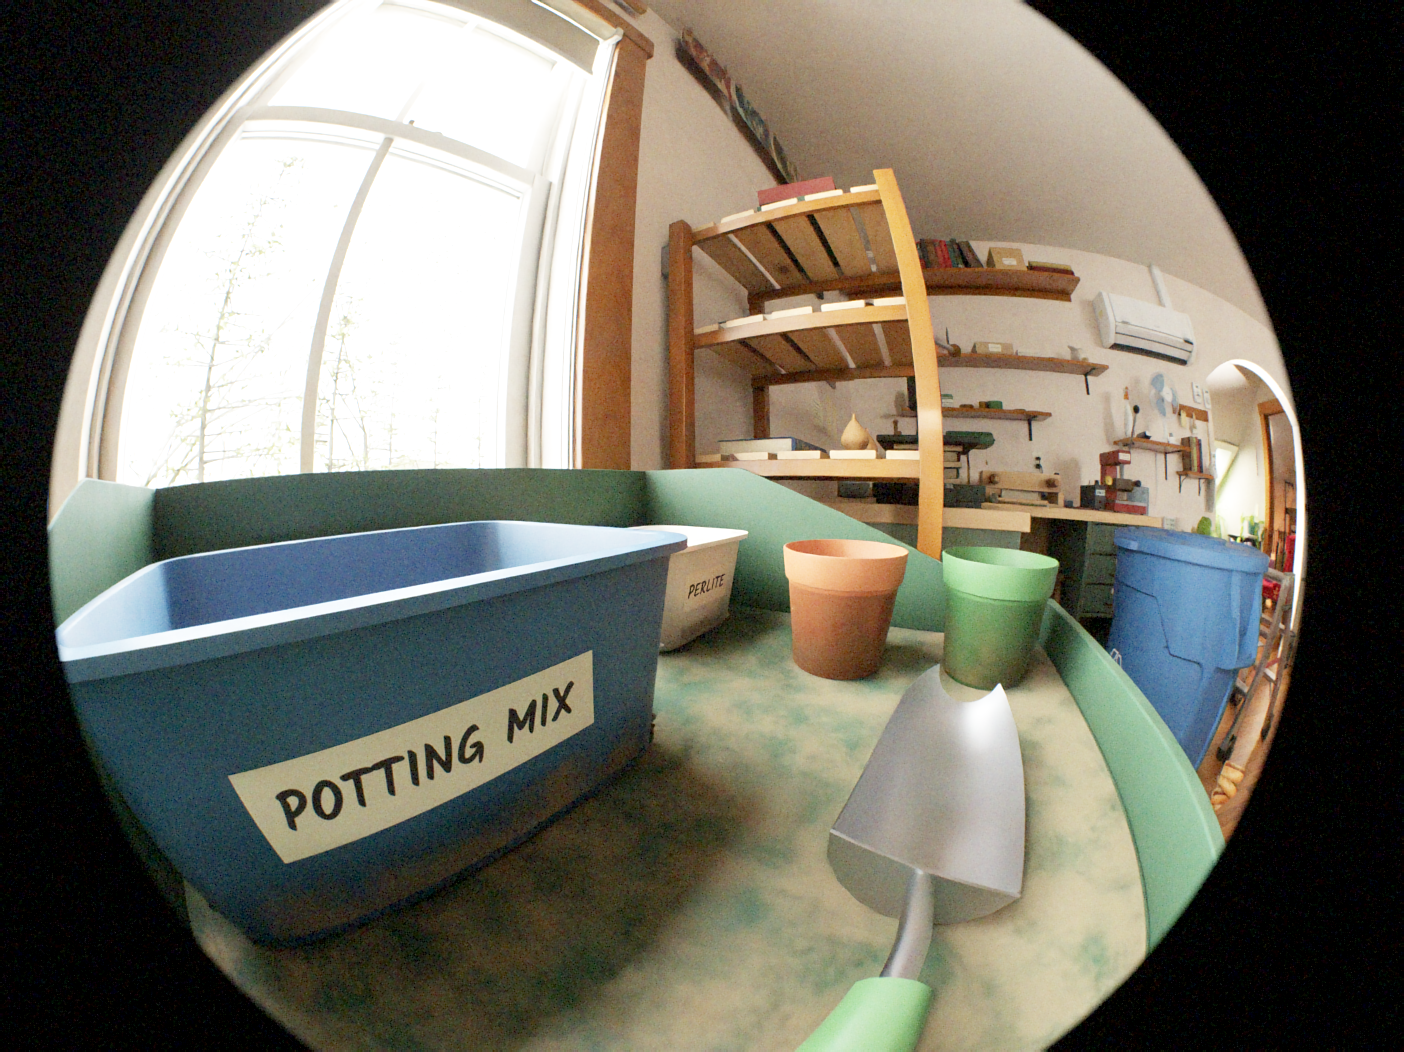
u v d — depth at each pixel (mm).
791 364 726
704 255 694
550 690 112
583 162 403
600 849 110
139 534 54
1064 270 998
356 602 60
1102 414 1155
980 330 1530
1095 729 109
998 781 102
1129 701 83
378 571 191
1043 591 166
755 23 434
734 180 803
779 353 665
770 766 160
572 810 130
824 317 469
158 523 78
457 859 80
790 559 253
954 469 759
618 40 343
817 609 238
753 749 174
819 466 503
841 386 1821
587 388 459
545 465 492
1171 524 861
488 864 94
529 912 77
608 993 51
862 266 619
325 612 52
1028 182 744
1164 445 782
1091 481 1257
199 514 109
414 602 68
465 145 308
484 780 91
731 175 788
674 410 590
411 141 243
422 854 71
